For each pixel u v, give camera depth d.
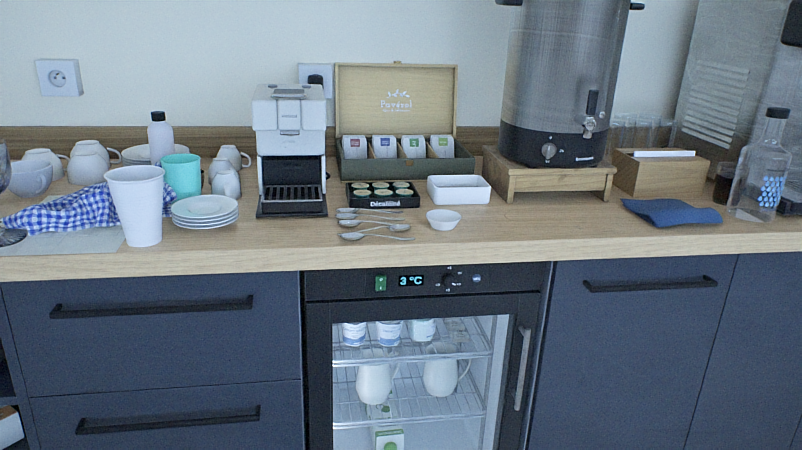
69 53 1.401
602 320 1.232
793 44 1.224
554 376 1.270
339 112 1.530
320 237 1.083
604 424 1.348
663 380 1.325
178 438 1.176
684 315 1.262
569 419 1.324
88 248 1.002
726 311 1.277
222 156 1.418
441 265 1.148
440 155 1.538
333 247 1.048
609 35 1.153
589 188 1.311
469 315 1.207
